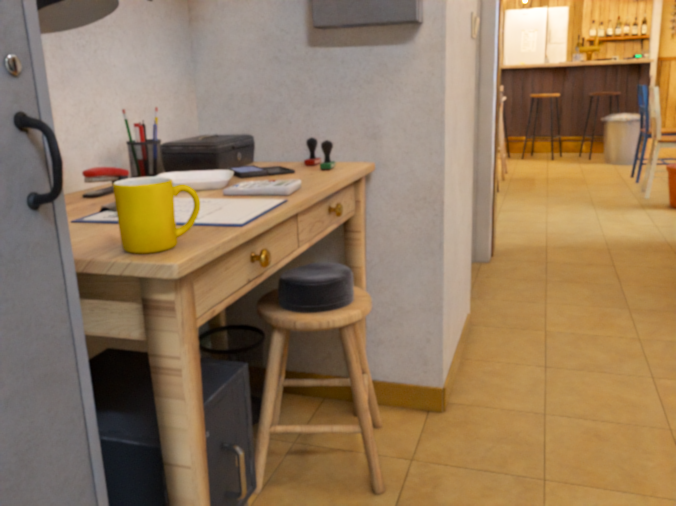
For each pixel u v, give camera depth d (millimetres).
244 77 1870
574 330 2525
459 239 2158
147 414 1181
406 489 1585
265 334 2071
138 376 1337
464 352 2358
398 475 1642
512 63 9585
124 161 1619
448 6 1687
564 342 2416
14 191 711
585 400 1985
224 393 1285
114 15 1557
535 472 1635
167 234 890
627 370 2174
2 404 709
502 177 6136
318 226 1467
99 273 870
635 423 1847
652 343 2381
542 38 9376
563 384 2091
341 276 1547
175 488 963
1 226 696
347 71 1774
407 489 1585
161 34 1748
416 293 1877
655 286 3005
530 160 7542
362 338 1856
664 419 1863
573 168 6789
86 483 849
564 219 4443
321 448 1774
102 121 1532
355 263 1799
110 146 1564
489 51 3204
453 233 2002
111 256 877
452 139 1881
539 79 7992
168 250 898
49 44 1360
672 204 4660
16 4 702
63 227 786
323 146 1645
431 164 1768
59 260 782
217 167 1640
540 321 2628
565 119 8018
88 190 1458
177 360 897
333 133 1831
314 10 1677
